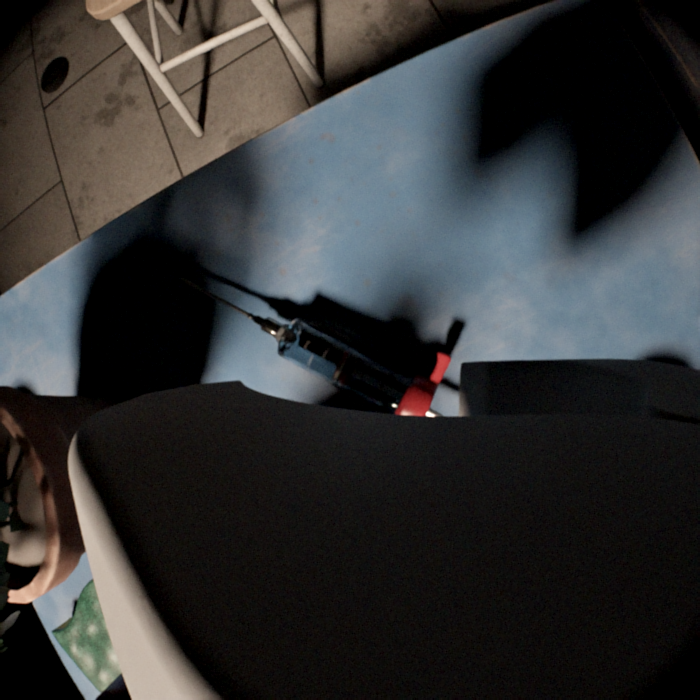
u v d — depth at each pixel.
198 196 0.267
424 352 0.240
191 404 0.052
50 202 1.190
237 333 0.264
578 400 0.071
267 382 0.261
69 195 1.173
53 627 0.311
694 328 0.209
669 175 0.208
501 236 0.229
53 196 1.187
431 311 0.238
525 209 0.226
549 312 0.225
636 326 0.216
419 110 0.236
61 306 0.293
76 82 1.164
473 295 0.233
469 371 0.111
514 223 0.227
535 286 0.226
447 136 0.233
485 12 0.912
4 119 1.237
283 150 0.254
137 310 0.279
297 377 0.256
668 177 0.209
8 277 1.236
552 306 0.225
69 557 0.183
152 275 0.276
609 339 0.219
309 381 0.255
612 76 0.212
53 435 0.187
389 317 0.243
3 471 0.192
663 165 0.209
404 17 0.953
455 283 0.235
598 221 0.218
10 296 0.305
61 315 0.294
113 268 0.282
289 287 0.256
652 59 0.790
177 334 0.273
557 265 0.223
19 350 0.304
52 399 0.220
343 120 0.245
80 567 0.300
